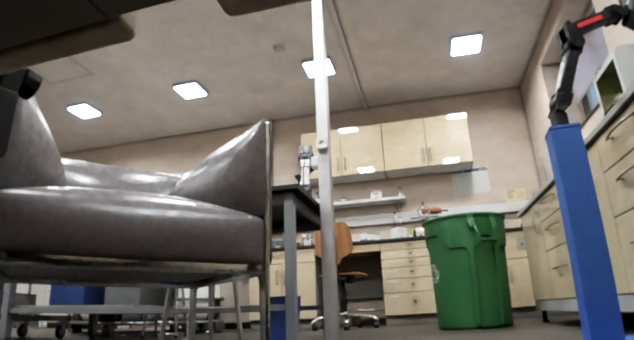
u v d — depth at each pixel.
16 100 0.707
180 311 2.151
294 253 2.100
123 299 2.491
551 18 3.730
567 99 1.443
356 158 5.039
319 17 2.942
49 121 5.489
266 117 5.724
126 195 1.008
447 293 2.892
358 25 3.940
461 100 5.286
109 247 0.915
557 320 2.965
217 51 4.232
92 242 0.897
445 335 2.380
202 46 4.137
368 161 4.993
